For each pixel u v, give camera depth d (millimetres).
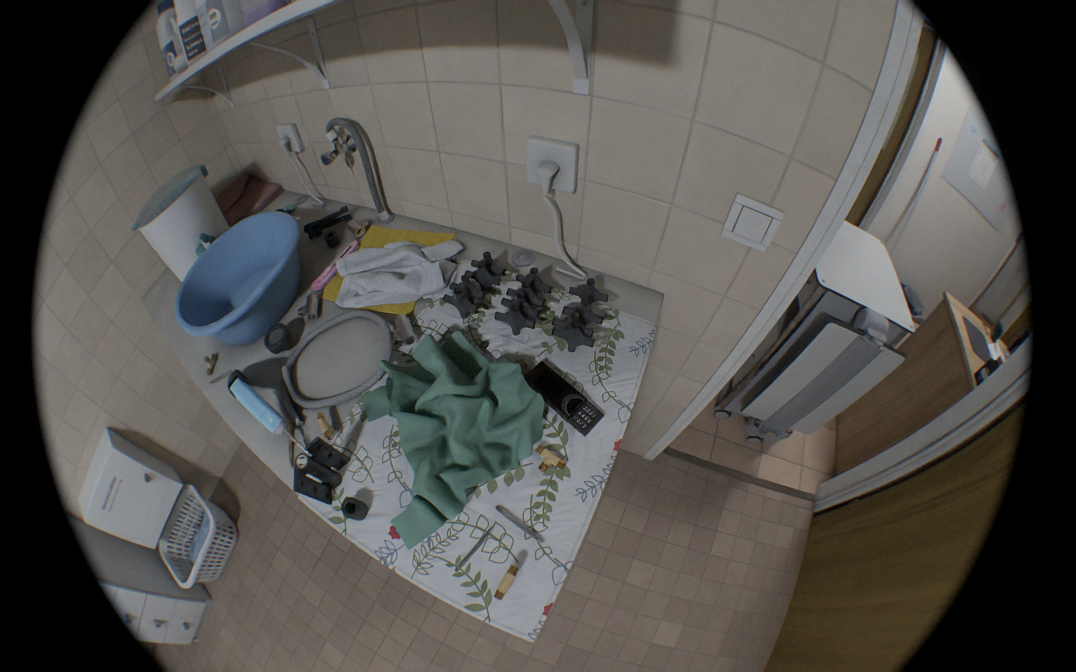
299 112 685
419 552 426
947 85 592
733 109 372
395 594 1055
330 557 1113
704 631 934
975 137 619
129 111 439
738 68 324
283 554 1089
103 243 527
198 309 607
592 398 563
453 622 1006
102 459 536
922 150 996
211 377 579
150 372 829
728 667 817
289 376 568
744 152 410
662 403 1004
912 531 514
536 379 565
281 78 605
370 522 446
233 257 706
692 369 828
